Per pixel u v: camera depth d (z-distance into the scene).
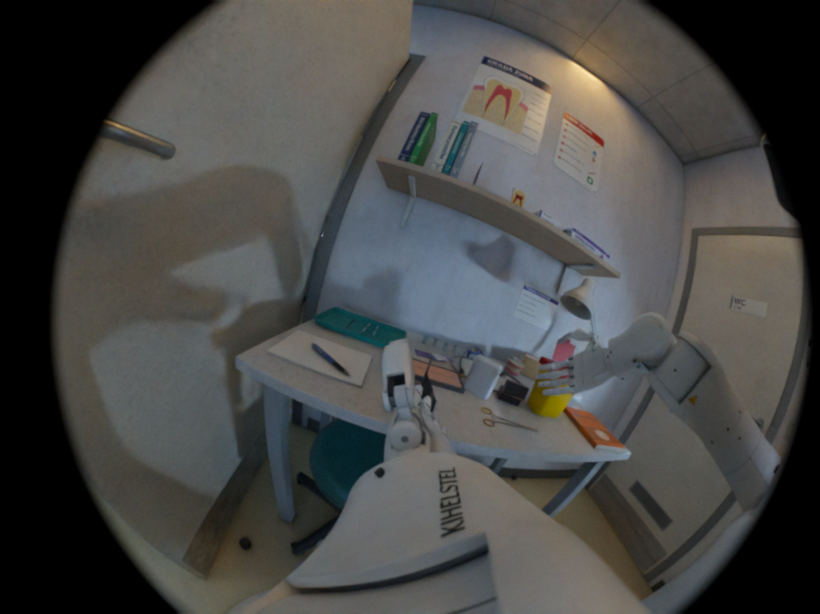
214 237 0.264
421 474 0.066
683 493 0.397
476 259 0.851
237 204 0.292
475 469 0.069
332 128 0.481
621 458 0.396
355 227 0.804
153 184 0.093
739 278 0.375
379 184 0.769
